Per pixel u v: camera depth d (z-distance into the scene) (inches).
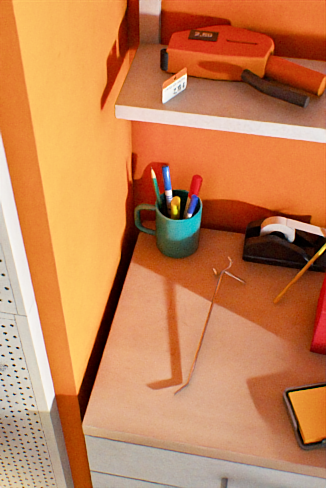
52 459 43.62
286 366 40.51
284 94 33.49
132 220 49.67
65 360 36.80
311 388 38.85
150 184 47.61
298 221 44.87
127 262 50.06
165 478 40.59
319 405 38.01
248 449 36.73
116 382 39.67
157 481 41.11
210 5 37.14
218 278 45.42
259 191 46.15
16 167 26.95
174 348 41.39
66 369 37.47
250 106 34.43
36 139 25.75
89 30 30.97
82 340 38.57
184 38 36.15
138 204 49.27
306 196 45.67
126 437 37.71
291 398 38.32
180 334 42.14
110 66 36.05
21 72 23.58
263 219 46.29
